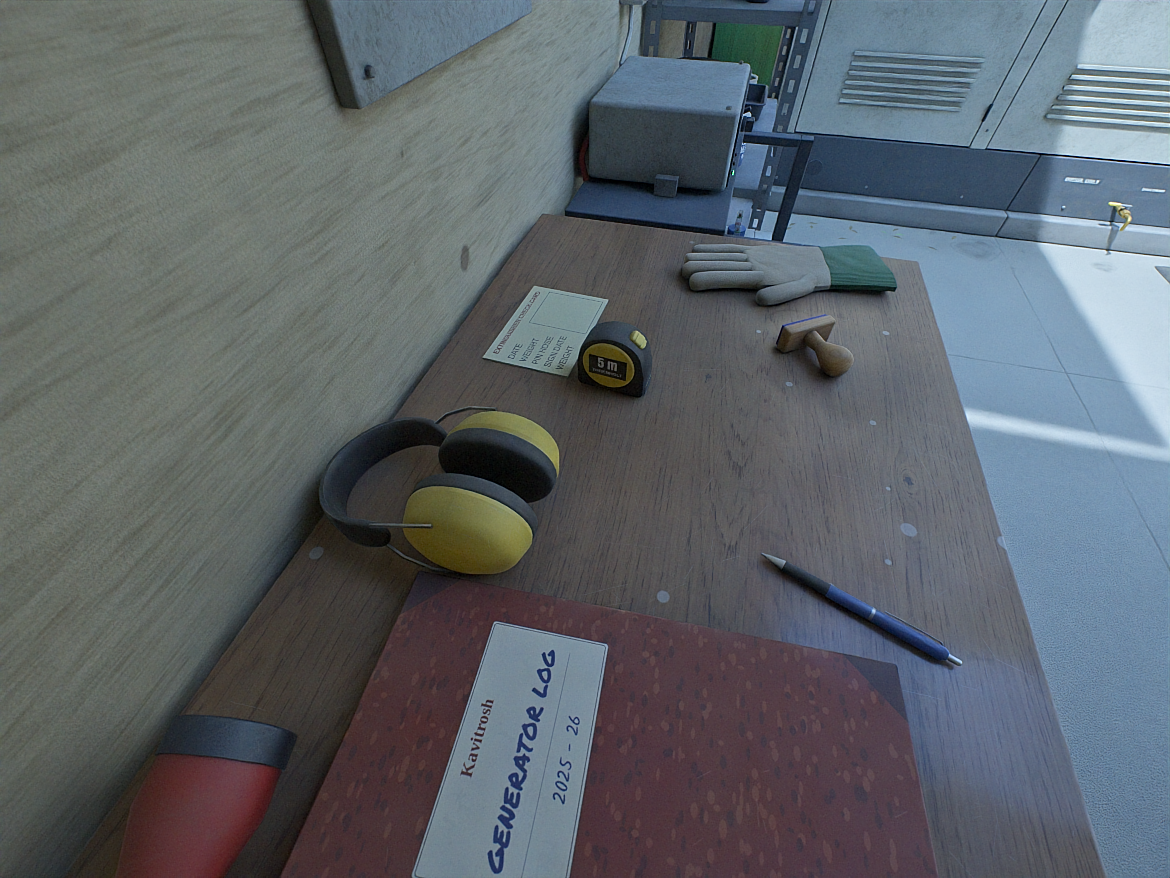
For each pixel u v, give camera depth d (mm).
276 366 362
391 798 275
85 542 264
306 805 291
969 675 336
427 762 286
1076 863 273
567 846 261
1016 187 2146
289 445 390
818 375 533
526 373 536
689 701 306
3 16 198
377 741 293
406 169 461
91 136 232
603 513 421
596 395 514
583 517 418
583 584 379
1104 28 1748
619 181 954
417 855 259
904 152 2162
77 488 256
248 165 310
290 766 303
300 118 340
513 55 620
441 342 590
